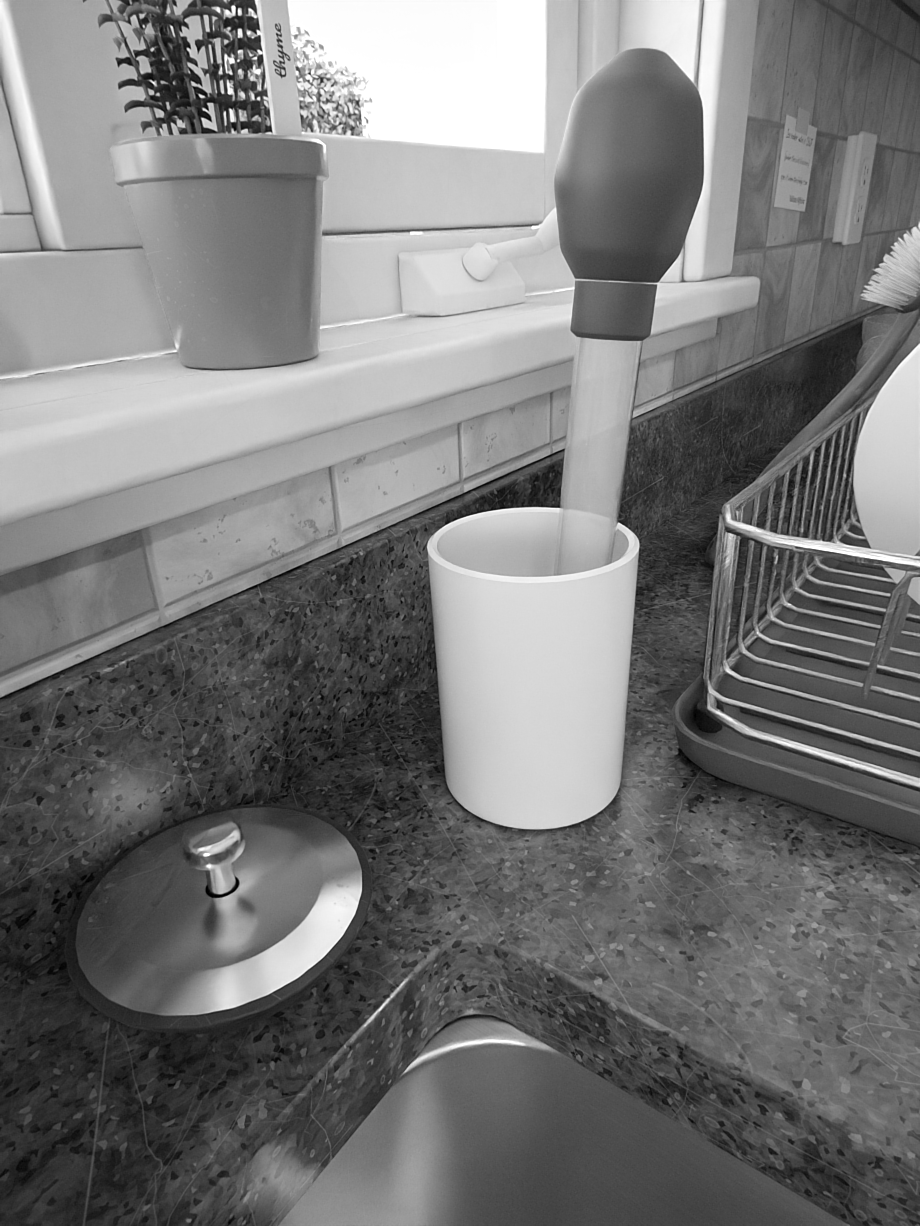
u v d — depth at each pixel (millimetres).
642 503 662
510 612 308
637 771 392
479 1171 339
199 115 303
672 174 273
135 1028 275
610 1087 300
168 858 310
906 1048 258
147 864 307
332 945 272
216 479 323
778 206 789
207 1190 228
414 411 411
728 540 370
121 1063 264
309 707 390
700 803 369
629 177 272
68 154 326
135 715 311
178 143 279
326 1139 267
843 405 552
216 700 342
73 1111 250
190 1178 231
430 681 470
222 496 327
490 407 465
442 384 380
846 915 307
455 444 456
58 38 314
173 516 311
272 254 306
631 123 268
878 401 383
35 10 306
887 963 287
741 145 666
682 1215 300
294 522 370
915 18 1083
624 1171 311
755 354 839
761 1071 252
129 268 356
